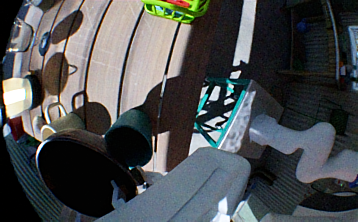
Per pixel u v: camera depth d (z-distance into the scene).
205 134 0.630
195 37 0.249
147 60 0.215
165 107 0.247
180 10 0.162
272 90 1.455
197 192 0.080
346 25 0.704
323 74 0.857
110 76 0.186
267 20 1.297
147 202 0.061
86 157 0.080
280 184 1.412
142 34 0.200
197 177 0.095
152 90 0.230
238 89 1.236
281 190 1.342
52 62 0.098
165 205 0.062
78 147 0.073
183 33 0.236
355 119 0.671
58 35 0.093
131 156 0.167
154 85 0.230
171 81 0.244
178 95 0.255
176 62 0.242
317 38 1.243
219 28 1.034
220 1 0.256
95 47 0.158
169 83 0.243
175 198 0.070
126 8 0.169
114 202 0.054
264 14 1.261
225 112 1.211
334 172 0.179
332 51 0.743
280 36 1.453
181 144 0.276
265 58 1.354
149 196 0.067
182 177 0.094
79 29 0.126
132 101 0.214
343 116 0.692
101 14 0.145
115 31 0.172
